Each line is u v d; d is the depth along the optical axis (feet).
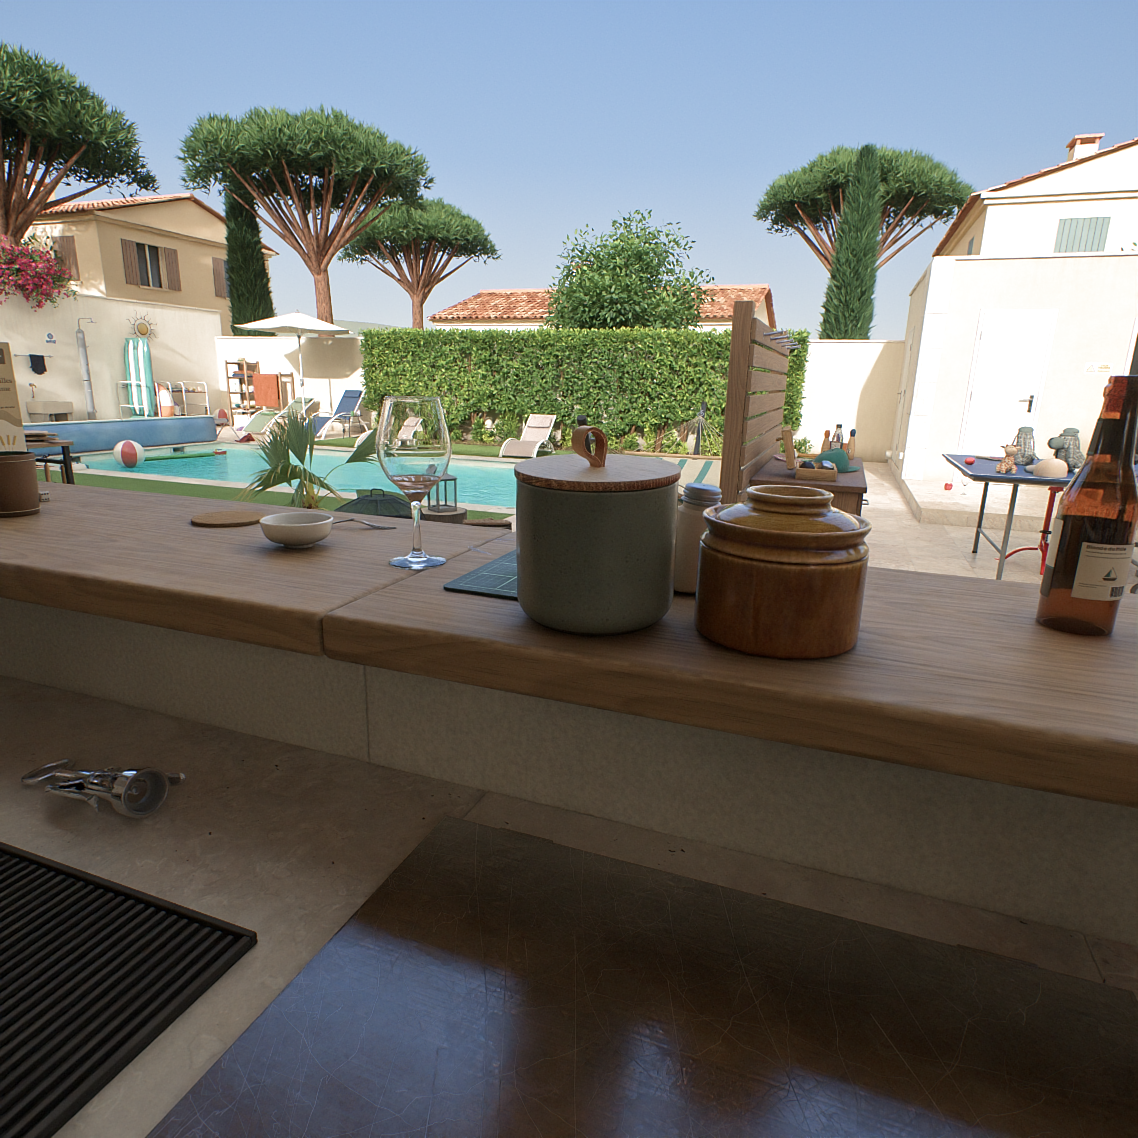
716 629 1.963
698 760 2.042
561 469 2.016
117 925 1.685
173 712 2.777
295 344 53.375
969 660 1.915
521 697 2.201
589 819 2.183
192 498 4.018
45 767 2.361
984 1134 1.259
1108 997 1.550
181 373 53.338
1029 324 27.547
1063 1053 1.417
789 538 1.801
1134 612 2.368
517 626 2.089
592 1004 1.501
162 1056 1.398
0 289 40.415
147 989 1.532
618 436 46.386
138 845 2.013
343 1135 1.231
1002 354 28.078
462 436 50.312
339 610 2.190
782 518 1.865
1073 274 26.742
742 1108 1.294
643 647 1.949
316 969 1.571
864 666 1.856
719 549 1.920
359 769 2.427
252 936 1.662
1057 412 27.918
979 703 1.655
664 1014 1.481
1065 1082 1.357
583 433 1.988
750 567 1.853
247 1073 1.335
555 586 1.968
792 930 1.718
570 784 2.213
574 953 1.633
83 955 1.611
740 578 1.877
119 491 4.185
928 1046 1.424
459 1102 1.292
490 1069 1.355
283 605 2.225
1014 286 27.460
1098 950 1.721
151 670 2.765
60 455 35.177
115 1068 1.351
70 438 35.496
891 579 2.698
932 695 1.692
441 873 1.884
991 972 1.609
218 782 2.330
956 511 22.853
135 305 49.330
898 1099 1.317
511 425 46.834
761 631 1.875
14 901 1.763
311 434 16.824
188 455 38.711
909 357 34.947
